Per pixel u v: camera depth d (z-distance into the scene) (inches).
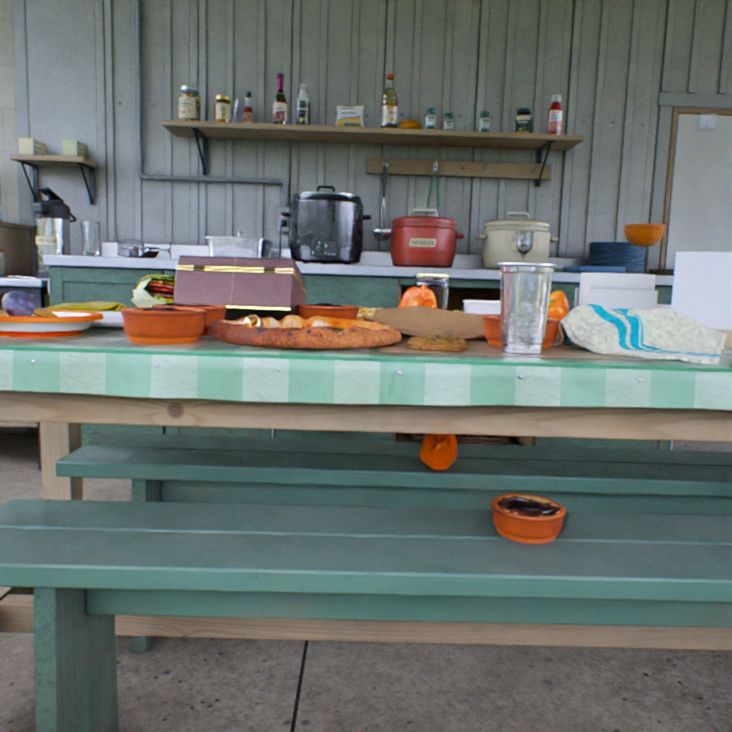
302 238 111.44
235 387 34.24
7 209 126.95
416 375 34.37
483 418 37.54
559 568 37.86
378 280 105.62
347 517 44.79
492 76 124.85
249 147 126.00
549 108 118.69
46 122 124.97
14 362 34.03
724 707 53.30
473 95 125.25
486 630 52.21
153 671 55.59
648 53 124.65
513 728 49.96
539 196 127.82
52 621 37.51
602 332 39.02
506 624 52.17
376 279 105.59
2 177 126.17
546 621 42.29
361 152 126.36
